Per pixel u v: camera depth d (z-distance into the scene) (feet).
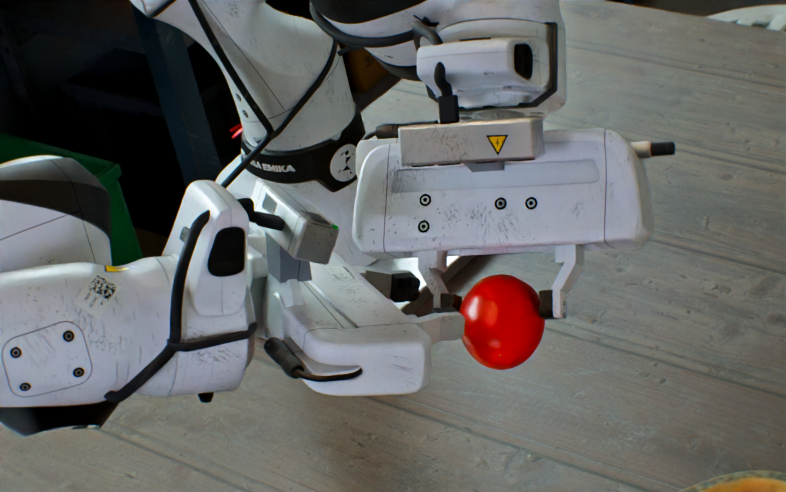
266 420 5.764
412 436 5.560
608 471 5.255
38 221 4.058
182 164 9.403
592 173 4.123
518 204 4.161
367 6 4.261
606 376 5.605
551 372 5.675
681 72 6.982
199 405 5.895
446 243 4.206
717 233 6.089
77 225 4.098
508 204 4.169
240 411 5.828
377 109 7.211
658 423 5.380
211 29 5.750
